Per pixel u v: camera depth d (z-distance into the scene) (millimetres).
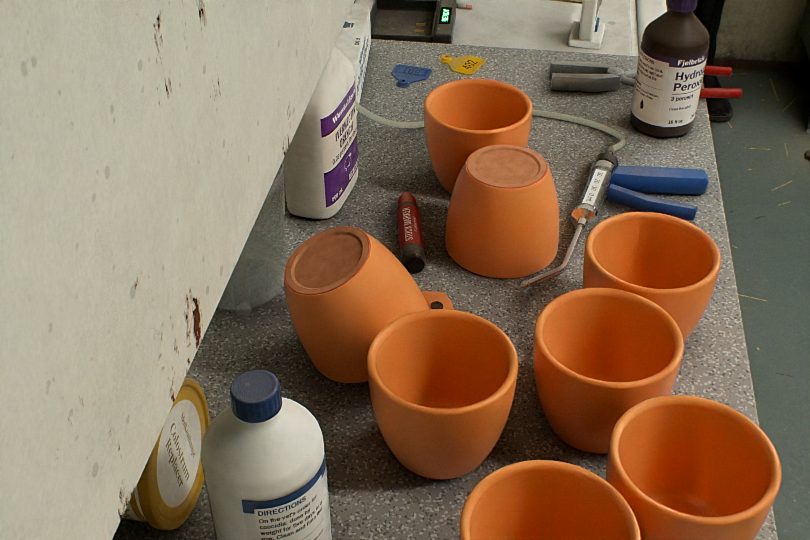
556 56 1427
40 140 221
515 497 735
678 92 1210
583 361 907
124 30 259
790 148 2939
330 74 1045
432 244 1088
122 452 284
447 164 1119
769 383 2197
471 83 1166
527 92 1346
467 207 1018
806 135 2994
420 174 1194
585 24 1552
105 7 247
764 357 2260
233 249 373
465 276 1046
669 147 1238
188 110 312
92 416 261
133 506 747
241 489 669
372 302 865
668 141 1249
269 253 1077
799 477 1995
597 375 912
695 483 805
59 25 225
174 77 298
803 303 2403
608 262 978
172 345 317
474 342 857
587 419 813
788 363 2245
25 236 218
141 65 272
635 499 704
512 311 1003
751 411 896
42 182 224
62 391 243
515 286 1033
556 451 861
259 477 666
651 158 1219
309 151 1064
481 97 1176
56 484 244
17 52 208
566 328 884
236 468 668
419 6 1650
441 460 803
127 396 284
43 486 237
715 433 778
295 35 436
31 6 212
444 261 1065
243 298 1020
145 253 288
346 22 1365
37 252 224
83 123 241
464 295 1022
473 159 1034
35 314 226
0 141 204
